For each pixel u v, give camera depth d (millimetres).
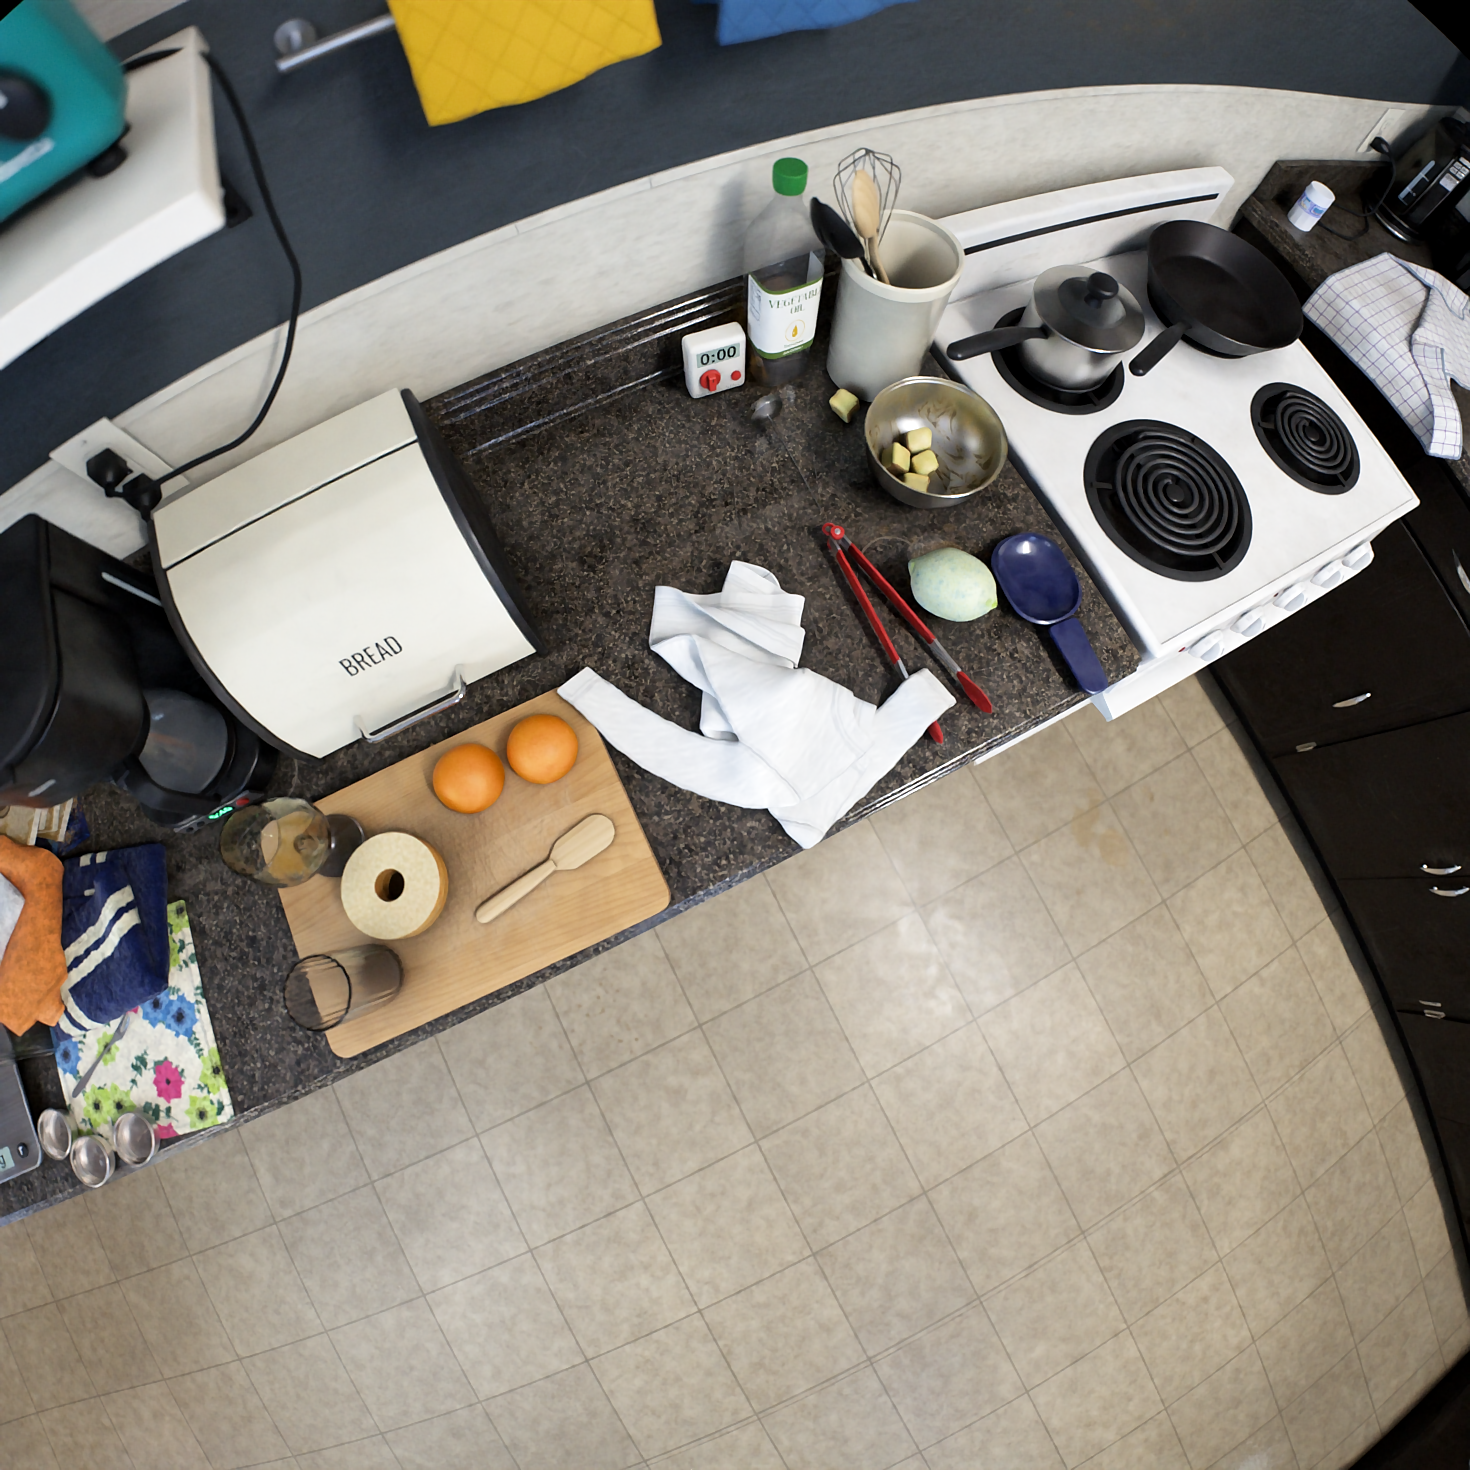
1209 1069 1408
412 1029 584
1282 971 1457
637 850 605
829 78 492
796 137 539
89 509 530
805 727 640
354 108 361
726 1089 1406
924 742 648
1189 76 584
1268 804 1551
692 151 516
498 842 606
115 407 461
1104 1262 1313
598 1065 1416
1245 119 678
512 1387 1250
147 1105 559
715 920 1488
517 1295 1300
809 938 1480
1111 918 1489
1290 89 622
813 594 683
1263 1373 1226
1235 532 717
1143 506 703
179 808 518
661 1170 1366
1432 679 991
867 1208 1349
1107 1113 1390
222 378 500
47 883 562
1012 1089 1405
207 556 503
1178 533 697
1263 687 1400
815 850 1524
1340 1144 1356
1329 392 767
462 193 463
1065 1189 1353
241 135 336
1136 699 811
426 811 612
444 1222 1333
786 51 453
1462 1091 1160
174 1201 1320
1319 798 1364
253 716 547
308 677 548
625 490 710
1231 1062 1411
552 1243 1328
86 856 602
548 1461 1208
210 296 430
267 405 491
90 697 413
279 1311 1271
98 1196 1311
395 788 616
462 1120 1385
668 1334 1285
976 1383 1254
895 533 700
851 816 633
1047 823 1540
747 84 472
